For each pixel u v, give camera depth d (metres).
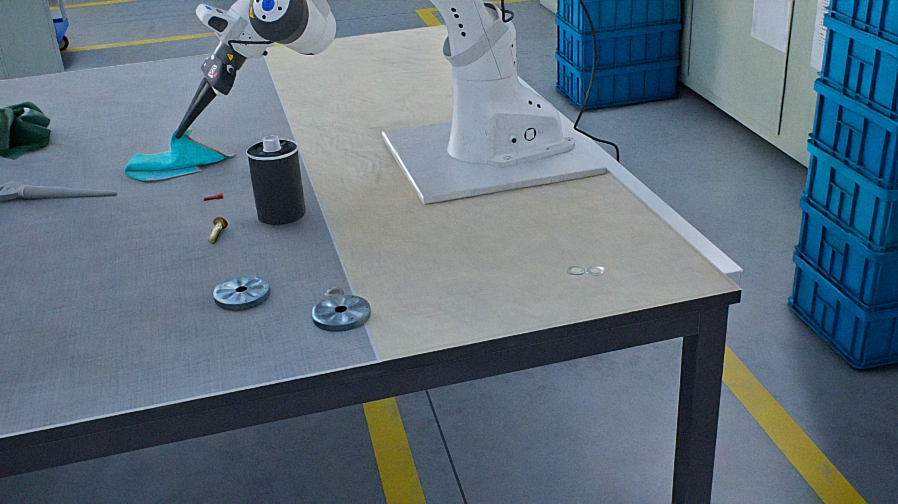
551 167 1.607
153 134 1.897
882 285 2.235
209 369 1.157
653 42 3.991
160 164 1.708
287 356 1.172
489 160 1.627
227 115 1.973
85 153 1.826
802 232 2.470
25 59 3.824
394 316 1.243
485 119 1.605
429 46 2.342
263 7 1.540
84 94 2.154
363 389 1.177
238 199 1.596
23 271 1.411
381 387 1.183
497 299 1.266
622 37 3.951
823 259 2.409
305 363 1.157
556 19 4.159
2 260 1.446
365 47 2.367
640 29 3.942
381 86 2.088
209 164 1.740
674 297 1.245
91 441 1.108
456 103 1.635
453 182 1.575
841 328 2.376
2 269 1.420
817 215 2.387
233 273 1.368
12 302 1.330
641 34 3.963
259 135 1.858
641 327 1.250
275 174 1.439
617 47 3.966
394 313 1.250
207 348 1.198
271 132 1.869
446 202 1.542
